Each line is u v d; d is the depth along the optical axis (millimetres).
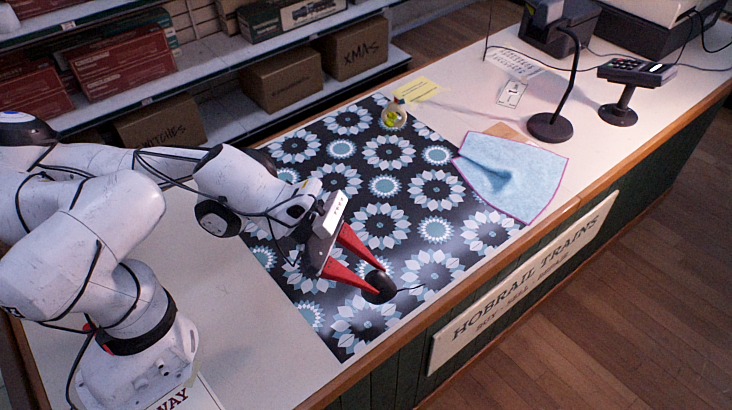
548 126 1359
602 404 1769
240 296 1024
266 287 1038
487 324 1520
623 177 1581
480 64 1615
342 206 817
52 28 1830
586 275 2145
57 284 627
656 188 2059
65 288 635
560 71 1582
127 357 828
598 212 1591
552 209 1179
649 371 1851
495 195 1204
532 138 1358
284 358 931
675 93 1494
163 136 2404
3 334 951
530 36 1242
